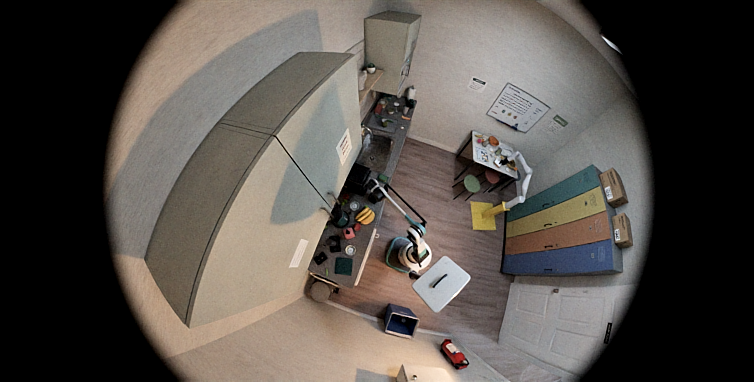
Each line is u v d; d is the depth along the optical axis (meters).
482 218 2.504
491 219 2.501
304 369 0.593
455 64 1.591
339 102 0.620
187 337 0.274
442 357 1.098
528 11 0.677
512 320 1.610
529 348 1.068
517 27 0.882
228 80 0.361
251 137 0.355
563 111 1.316
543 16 0.625
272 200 0.423
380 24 0.964
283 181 0.452
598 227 0.772
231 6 0.209
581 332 0.579
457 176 2.688
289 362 0.598
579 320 0.685
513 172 2.073
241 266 0.334
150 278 0.188
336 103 0.600
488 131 2.280
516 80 1.391
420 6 1.103
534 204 1.837
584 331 0.553
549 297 1.231
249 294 0.374
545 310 1.192
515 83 1.430
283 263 0.564
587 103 0.995
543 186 2.072
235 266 0.312
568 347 0.613
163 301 0.218
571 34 0.568
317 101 0.474
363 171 1.378
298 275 0.733
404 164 2.873
